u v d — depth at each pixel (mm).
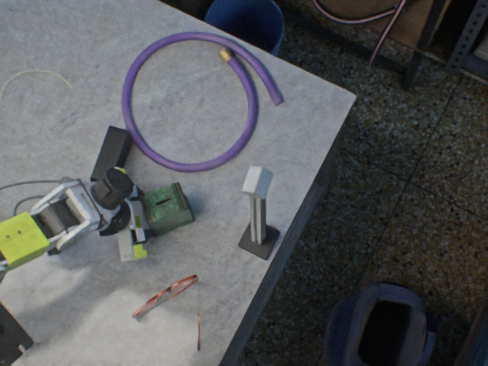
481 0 2454
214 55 2079
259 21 2863
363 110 2903
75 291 1969
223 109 2051
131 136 2027
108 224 1801
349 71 2931
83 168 2027
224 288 1966
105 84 2068
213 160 2010
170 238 1990
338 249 2809
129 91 2049
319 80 2062
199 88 2062
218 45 2084
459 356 2499
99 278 1974
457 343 2743
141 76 2071
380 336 2751
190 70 2072
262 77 2049
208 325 1949
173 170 2023
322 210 2836
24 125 2050
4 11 2109
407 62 2935
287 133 2037
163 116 2050
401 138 2881
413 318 2634
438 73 2925
